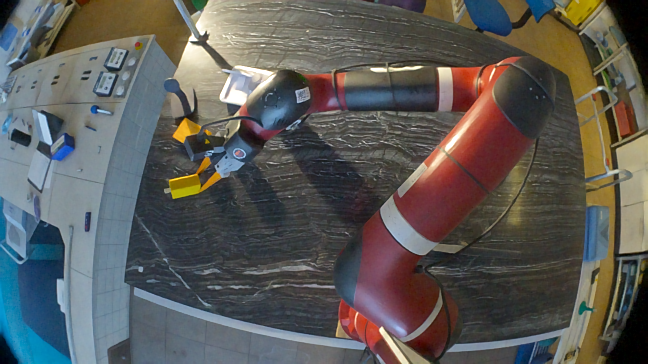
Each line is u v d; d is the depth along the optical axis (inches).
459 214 12.86
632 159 49.46
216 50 36.44
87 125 50.29
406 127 33.84
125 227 57.16
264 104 16.70
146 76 57.05
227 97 34.23
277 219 31.75
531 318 28.40
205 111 34.50
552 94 9.84
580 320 38.34
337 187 32.42
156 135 33.96
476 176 11.86
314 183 32.53
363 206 31.97
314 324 29.35
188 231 31.49
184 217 31.82
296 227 31.56
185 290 30.08
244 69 34.80
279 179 32.65
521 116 10.37
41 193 47.06
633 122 55.29
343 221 31.65
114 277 52.45
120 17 77.14
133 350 55.47
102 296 47.26
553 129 34.00
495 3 49.32
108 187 49.85
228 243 31.22
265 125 17.55
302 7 37.90
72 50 55.71
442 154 13.02
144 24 75.38
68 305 41.66
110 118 50.41
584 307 37.78
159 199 32.26
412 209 13.72
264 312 29.65
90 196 47.04
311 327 29.28
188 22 33.08
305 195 32.27
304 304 29.83
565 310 28.11
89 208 46.54
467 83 16.14
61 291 45.53
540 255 30.22
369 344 21.32
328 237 31.31
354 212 31.84
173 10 76.05
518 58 10.96
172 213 31.92
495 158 11.36
